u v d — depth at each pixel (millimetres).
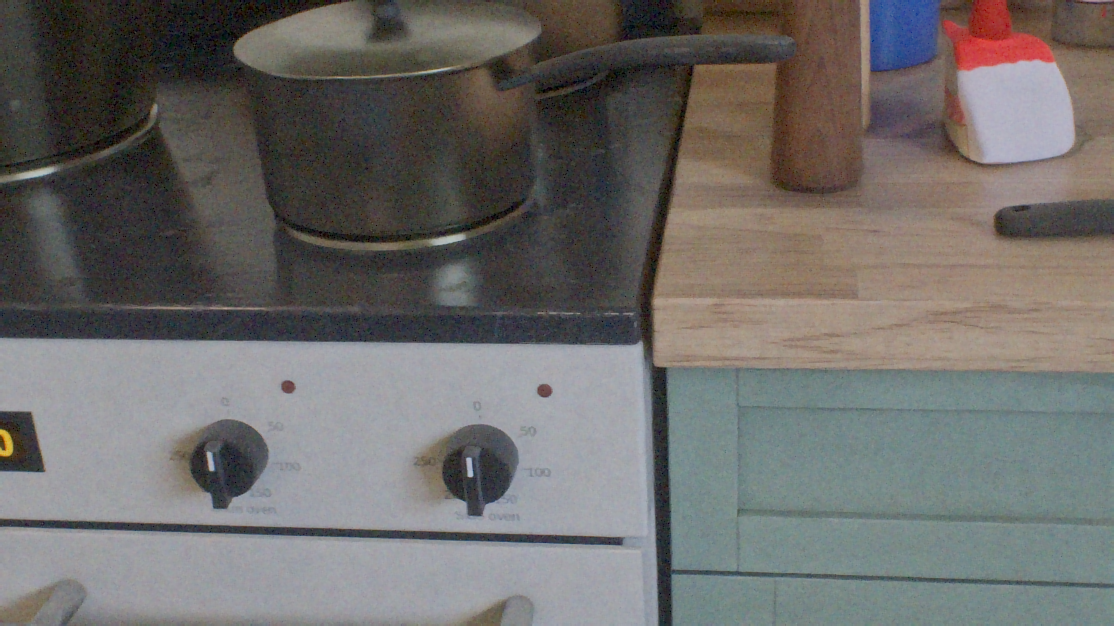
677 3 1303
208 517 839
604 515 803
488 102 820
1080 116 976
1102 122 962
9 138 971
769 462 829
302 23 860
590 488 797
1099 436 795
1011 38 907
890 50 1087
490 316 757
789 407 812
